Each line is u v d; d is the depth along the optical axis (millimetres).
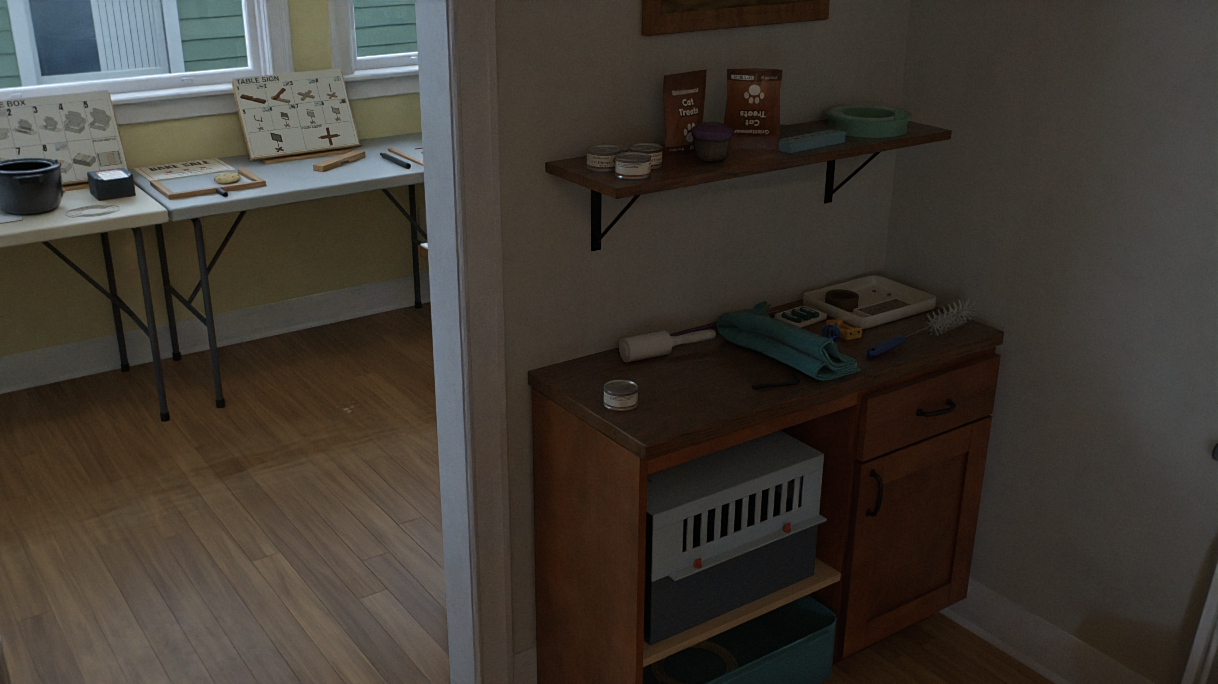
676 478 2400
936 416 2608
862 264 2939
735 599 2486
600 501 2309
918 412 2558
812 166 2732
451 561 2598
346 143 4546
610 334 2543
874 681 2798
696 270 2627
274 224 4669
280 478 3691
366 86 4692
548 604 2589
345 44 4591
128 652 2881
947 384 2594
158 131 4305
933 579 2824
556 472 2432
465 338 2319
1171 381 2410
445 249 2294
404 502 3559
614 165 2242
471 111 2167
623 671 2377
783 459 2479
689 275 2620
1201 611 2465
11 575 3186
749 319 2521
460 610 2614
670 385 2379
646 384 2382
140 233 3817
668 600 2366
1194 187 2285
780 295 2806
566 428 2359
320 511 3507
